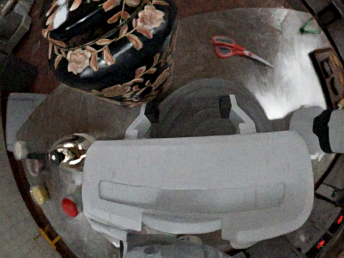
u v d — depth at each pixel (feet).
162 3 0.349
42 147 1.050
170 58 0.589
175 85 1.035
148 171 0.308
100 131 1.042
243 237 0.167
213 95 0.803
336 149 0.501
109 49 0.342
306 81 1.019
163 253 0.259
